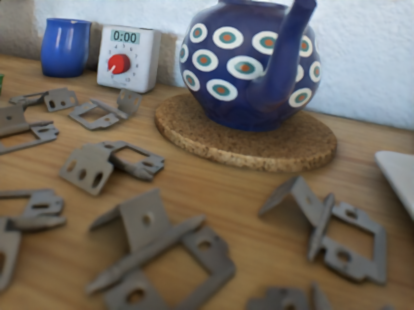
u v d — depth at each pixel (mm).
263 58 250
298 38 200
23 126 248
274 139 266
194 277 128
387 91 389
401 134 347
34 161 206
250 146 245
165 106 326
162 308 111
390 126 384
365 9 404
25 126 249
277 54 207
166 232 145
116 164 207
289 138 272
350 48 406
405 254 155
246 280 130
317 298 120
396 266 146
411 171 213
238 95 253
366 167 251
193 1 480
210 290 121
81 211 162
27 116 283
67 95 325
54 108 304
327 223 167
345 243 158
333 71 410
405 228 176
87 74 477
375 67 395
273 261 141
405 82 383
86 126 271
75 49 442
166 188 191
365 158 269
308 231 165
